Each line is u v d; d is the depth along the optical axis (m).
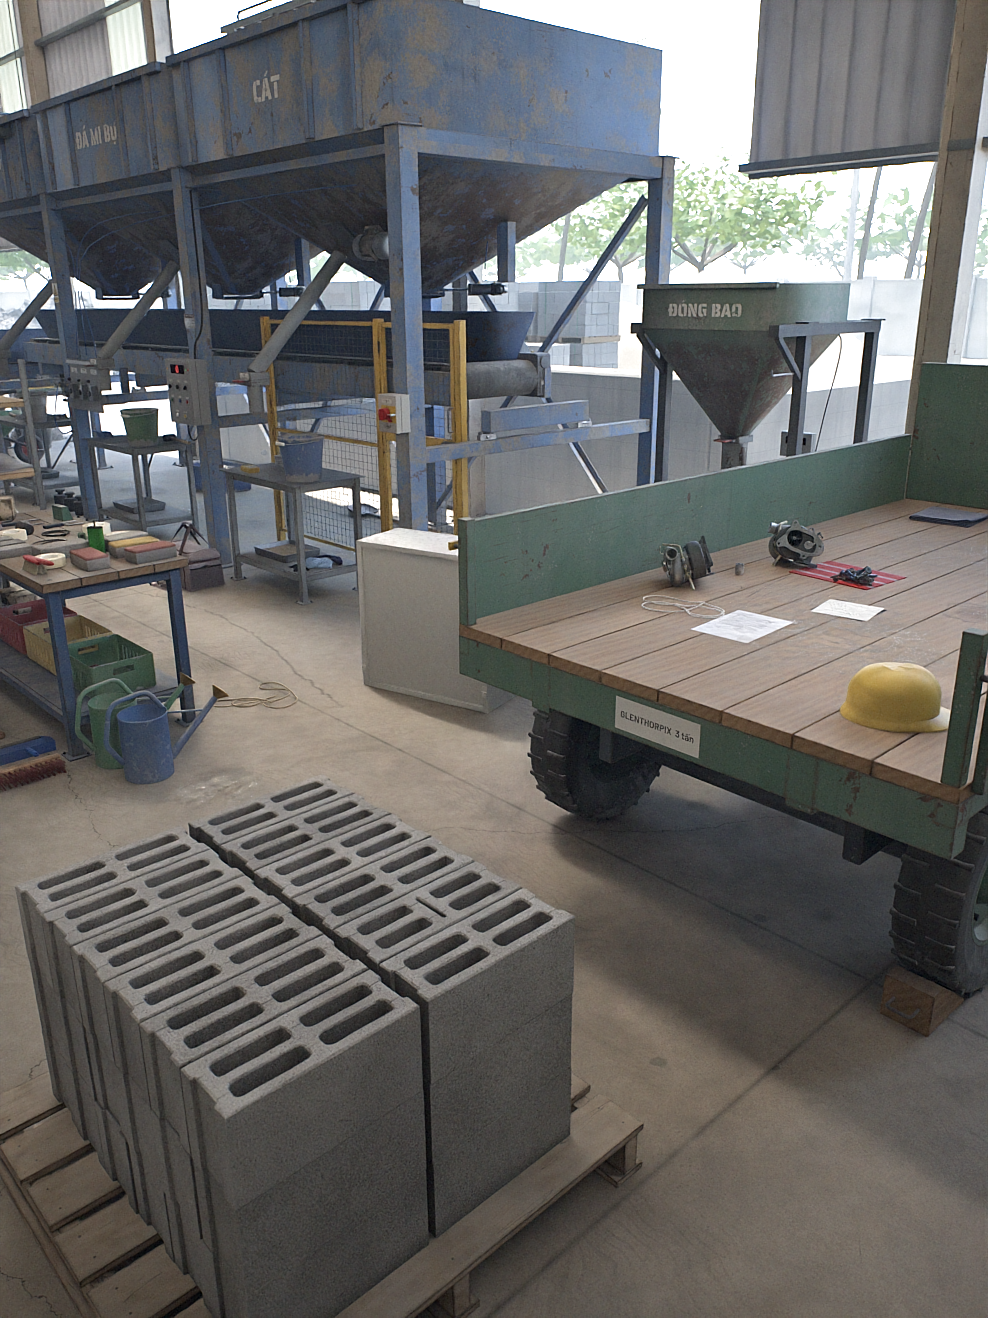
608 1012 2.885
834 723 2.636
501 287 6.623
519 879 3.544
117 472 11.864
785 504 4.692
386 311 7.844
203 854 2.356
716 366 5.656
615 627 3.408
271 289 10.067
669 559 3.794
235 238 7.803
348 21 5.197
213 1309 1.875
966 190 5.638
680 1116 2.518
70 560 4.592
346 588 7.084
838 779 2.506
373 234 6.193
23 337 11.810
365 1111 1.818
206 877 2.287
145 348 9.727
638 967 3.076
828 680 2.927
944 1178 2.336
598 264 7.042
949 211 5.727
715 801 4.075
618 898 3.428
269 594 6.957
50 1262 2.132
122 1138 2.055
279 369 7.580
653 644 3.240
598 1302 2.056
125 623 6.365
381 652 5.228
